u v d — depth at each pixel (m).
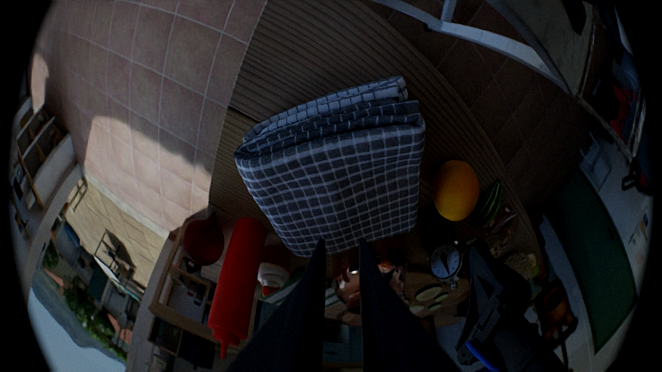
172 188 1.415
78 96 0.703
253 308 1.551
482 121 1.077
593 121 0.801
